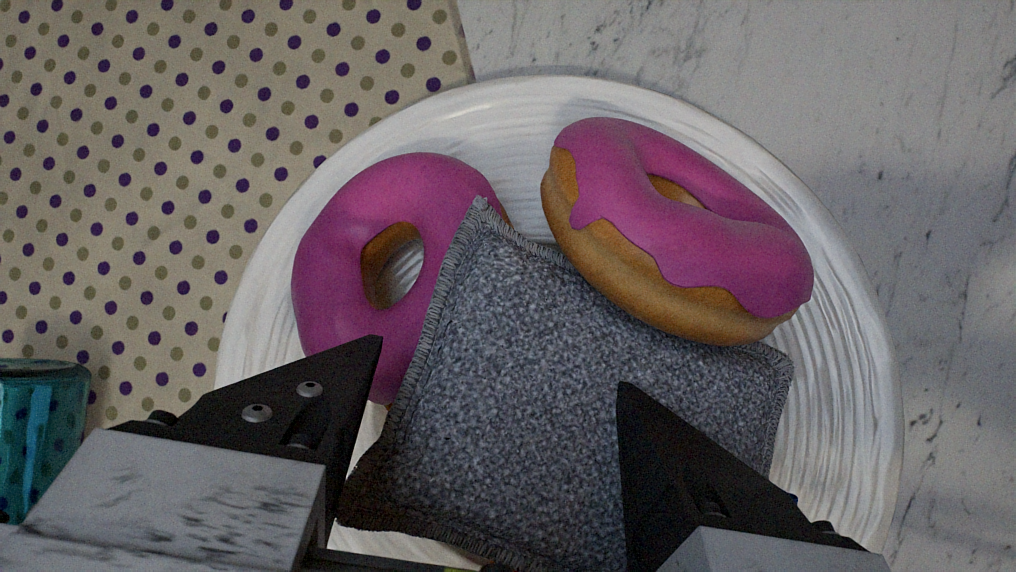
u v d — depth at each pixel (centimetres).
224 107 31.5
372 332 19.7
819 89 27.2
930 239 26.2
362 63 30.5
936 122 26.3
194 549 8.6
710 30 28.0
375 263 23.3
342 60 30.6
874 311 22.2
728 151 23.4
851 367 22.7
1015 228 25.7
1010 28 26.1
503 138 25.1
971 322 25.8
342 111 30.5
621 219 15.4
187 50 32.0
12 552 7.9
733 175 23.6
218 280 31.1
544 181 18.9
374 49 30.4
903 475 25.9
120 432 9.8
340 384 13.3
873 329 22.3
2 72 33.7
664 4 28.4
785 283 16.1
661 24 28.4
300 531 9.2
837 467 22.7
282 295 25.8
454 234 19.5
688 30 28.2
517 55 29.3
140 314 31.7
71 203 32.6
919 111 26.5
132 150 32.2
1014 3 26.1
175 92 32.0
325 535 12.1
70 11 33.2
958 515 25.5
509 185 25.3
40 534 8.3
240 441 10.5
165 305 31.5
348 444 13.1
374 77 30.3
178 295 31.4
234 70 31.5
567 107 24.4
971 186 26.0
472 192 20.2
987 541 25.3
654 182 20.2
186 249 31.5
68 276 32.5
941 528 25.6
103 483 9.0
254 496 9.4
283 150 30.9
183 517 8.9
